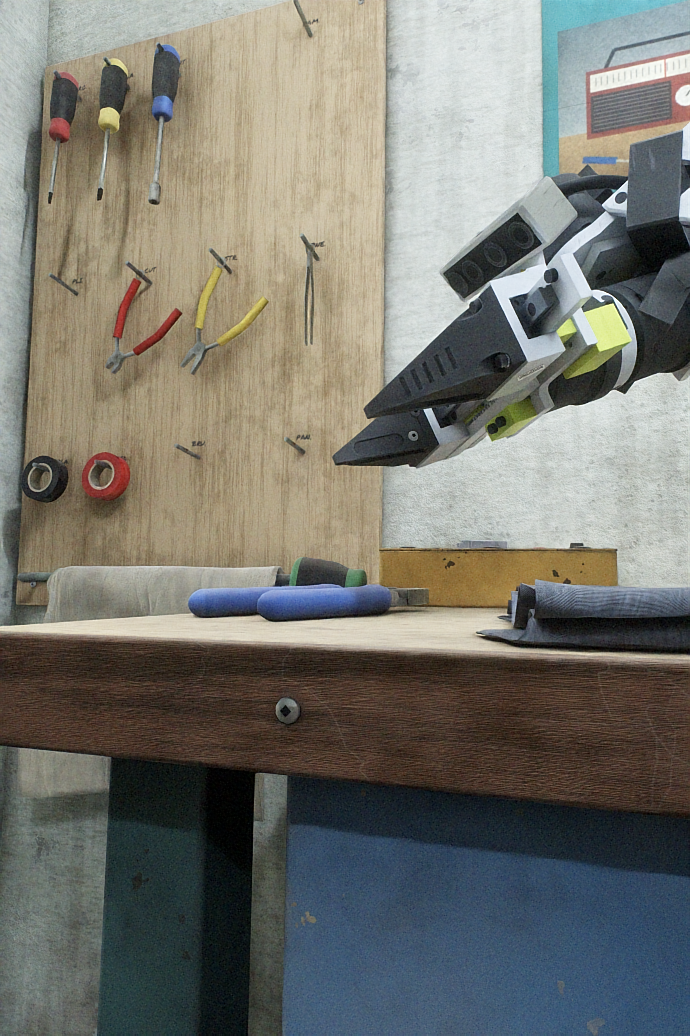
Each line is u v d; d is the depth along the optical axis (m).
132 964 0.242
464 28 0.896
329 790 0.210
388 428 0.397
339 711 0.180
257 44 0.972
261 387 0.918
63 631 0.222
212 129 0.983
